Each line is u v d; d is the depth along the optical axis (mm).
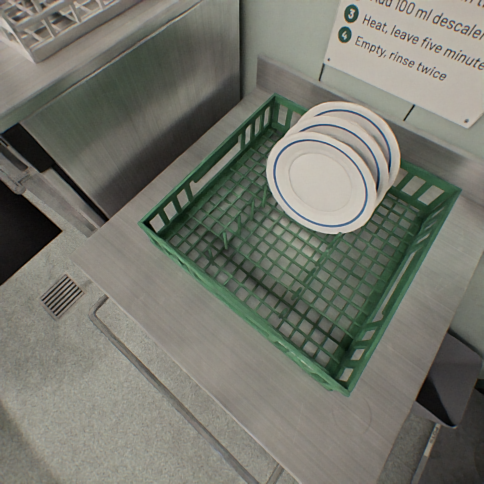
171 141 629
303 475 378
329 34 516
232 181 576
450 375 963
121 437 1146
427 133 526
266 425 403
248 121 537
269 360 439
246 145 597
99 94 429
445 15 390
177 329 461
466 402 835
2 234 1548
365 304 463
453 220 536
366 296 469
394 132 555
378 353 440
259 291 485
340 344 438
